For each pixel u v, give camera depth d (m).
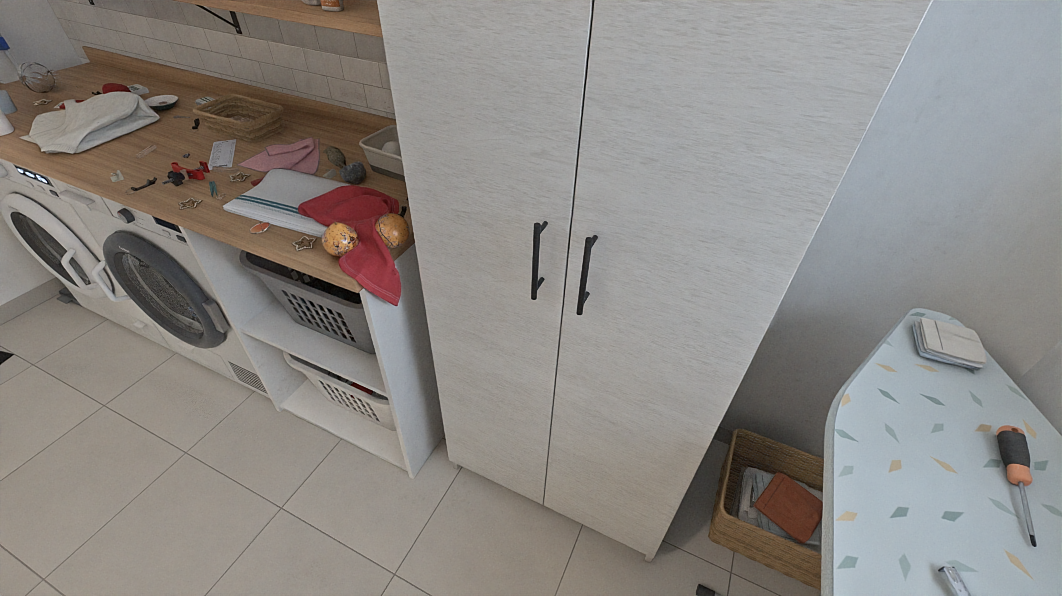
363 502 1.622
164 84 1.932
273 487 1.655
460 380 1.312
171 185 1.359
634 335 0.936
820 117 0.591
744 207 0.696
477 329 1.144
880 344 0.993
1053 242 1.024
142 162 1.454
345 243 1.093
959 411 0.871
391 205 1.291
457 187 0.909
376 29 1.140
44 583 1.433
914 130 1.012
